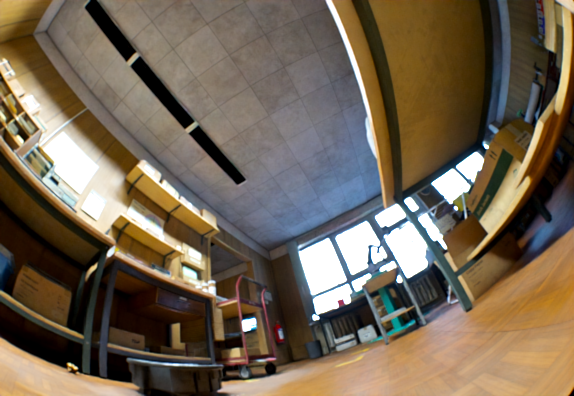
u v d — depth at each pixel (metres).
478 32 0.372
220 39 1.776
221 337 1.333
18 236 0.471
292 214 4.198
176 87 2.030
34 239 0.621
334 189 3.957
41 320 0.268
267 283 4.038
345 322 3.159
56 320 0.394
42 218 0.602
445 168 0.914
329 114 2.799
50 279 0.487
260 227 4.266
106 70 1.503
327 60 2.213
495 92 2.824
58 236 0.732
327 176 3.668
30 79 0.570
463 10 0.314
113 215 1.560
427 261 2.925
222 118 2.497
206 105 2.314
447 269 0.639
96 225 1.310
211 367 0.546
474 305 0.499
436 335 0.483
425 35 0.422
